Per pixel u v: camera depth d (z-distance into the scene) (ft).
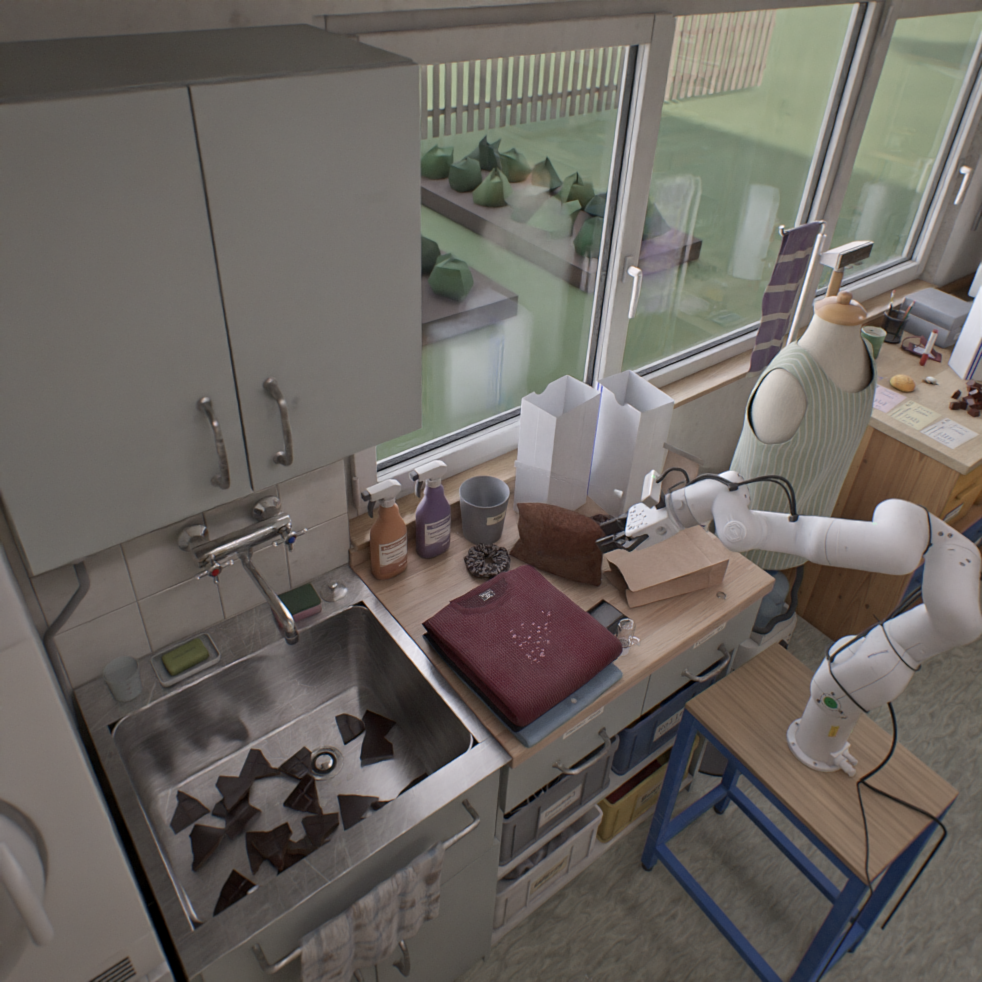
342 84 3.181
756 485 6.263
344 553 6.060
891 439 8.115
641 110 5.909
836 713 5.005
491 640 5.215
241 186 3.128
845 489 8.740
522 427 6.233
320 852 4.342
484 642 5.203
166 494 3.591
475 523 6.215
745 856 7.395
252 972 4.229
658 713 6.366
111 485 3.402
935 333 8.873
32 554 3.330
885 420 8.138
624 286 6.766
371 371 3.980
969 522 9.074
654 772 7.084
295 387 3.744
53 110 2.621
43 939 2.775
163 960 3.810
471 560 6.088
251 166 3.114
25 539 3.279
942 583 4.424
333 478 5.623
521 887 6.390
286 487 5.399
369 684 6.181
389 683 5.862
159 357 3.259
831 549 4.593
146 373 3.257
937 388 8.714
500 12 4.877
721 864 7.325
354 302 3.719
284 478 3.965
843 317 5.670
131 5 3.528
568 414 6.008
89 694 5.085
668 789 6.518
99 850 3.173
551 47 5.142
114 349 3.128
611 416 6.323
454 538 6.416
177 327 3.245
